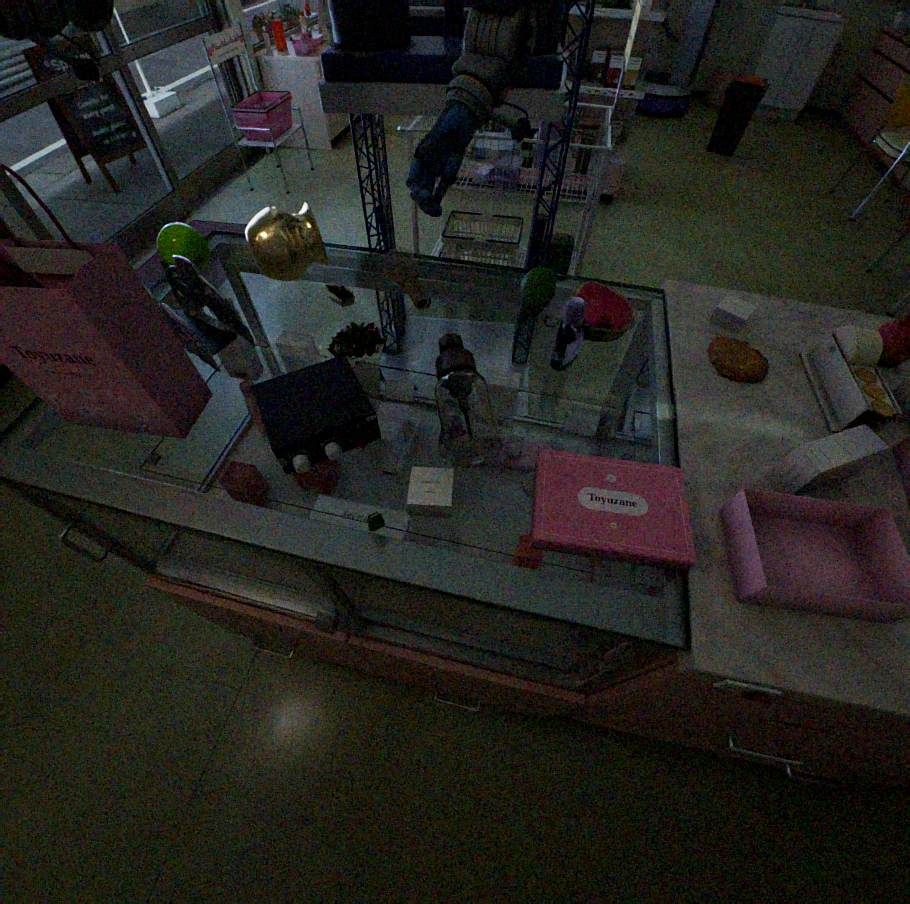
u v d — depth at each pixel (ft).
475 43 1.691
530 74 2.310
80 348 1.398
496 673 2.500
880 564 1.414
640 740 3.692
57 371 1.526
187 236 2.279
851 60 12.273
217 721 3.764
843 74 12.587
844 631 1.343
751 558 1.359
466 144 1.834
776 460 1.732
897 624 1.352
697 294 2.382
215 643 4.146
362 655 2.902
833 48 11.369
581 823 3.361
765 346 2.136
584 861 3.222
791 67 11.966
